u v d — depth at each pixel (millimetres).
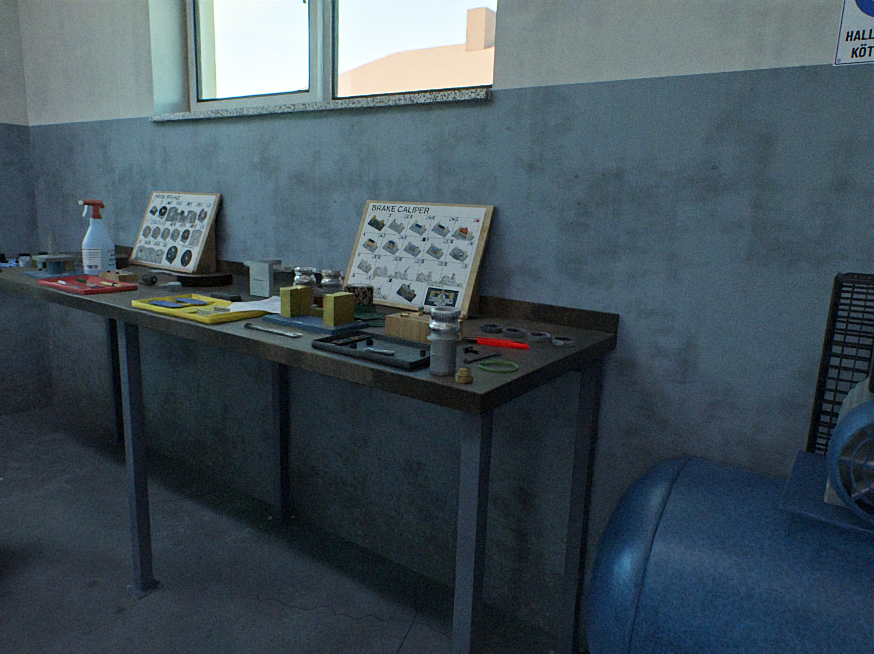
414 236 1792
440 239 1740
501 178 1662
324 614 1818
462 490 1113
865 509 887
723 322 1393
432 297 1706
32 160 3199
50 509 2345
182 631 1725
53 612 1781
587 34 1477
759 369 1364
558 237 1592
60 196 3081
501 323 1605
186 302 1669
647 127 1428
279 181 2159
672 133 1398
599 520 1637
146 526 1856
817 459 1116
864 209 1215
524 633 1770
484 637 1748
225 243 2380
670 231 1431
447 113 1730
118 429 2948
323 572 2020
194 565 2030
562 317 1600
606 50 1456
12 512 2313
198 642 1685
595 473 1625
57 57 2908
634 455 1557
